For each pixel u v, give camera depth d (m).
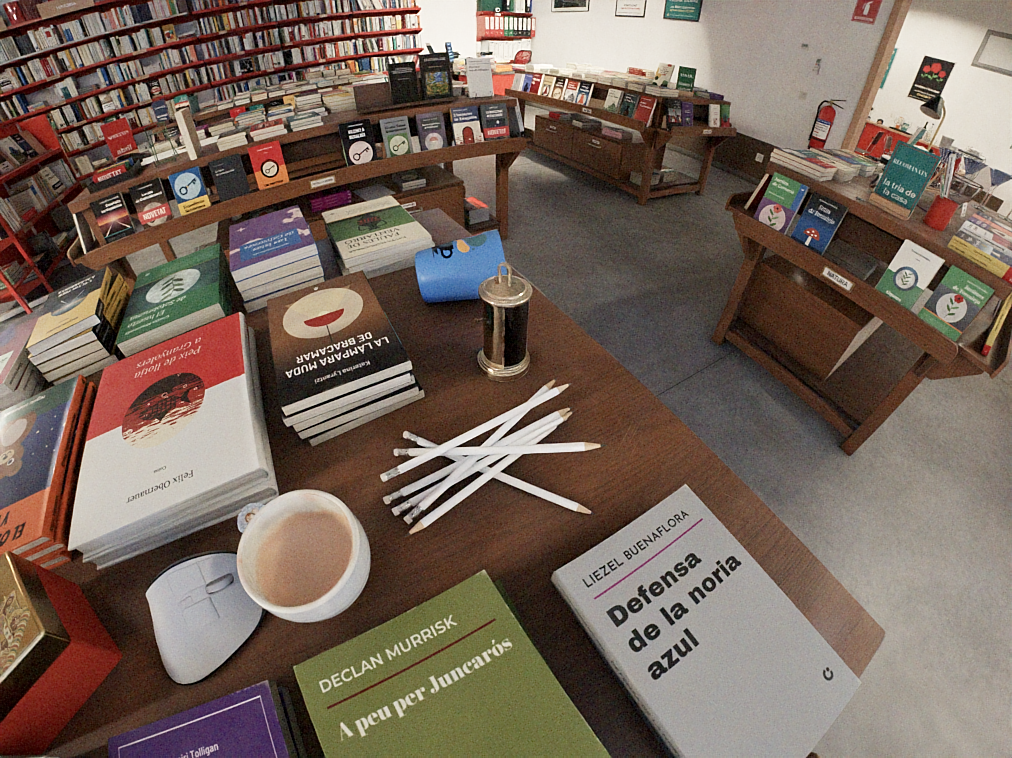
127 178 1.248
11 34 2.427
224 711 0.186
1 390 0.343
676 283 2.202
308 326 0.402
